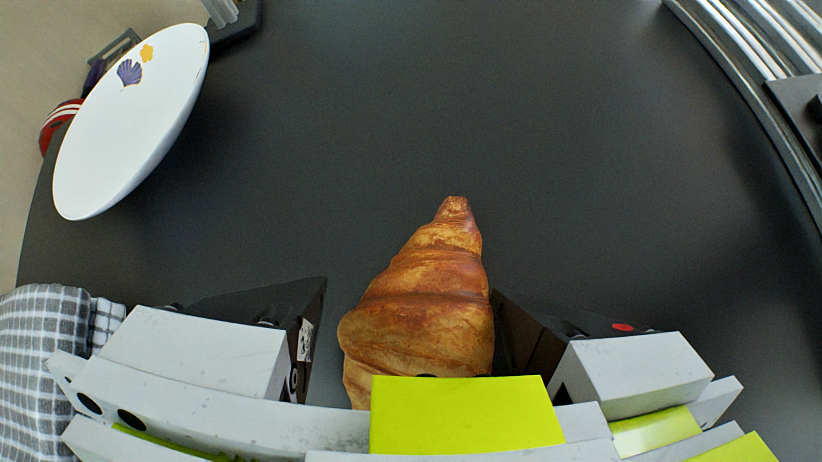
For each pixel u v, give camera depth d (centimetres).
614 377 6.7
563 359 8.0
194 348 6.4
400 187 18.8
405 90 21.1
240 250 19.1
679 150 16.8
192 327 6.9
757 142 15.9
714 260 14.3
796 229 13.4
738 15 18.8
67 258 22.2
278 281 18.0
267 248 18.8
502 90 20.0
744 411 11.1
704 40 18.8
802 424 9.7
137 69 24.1
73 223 23.5
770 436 10.1
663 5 21.4
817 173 11.5
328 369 16.1
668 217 15.7
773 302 12.6
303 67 23.5
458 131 19.4
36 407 10.4
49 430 10.3
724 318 13.2
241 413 5.1
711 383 7.2
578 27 21.3
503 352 15.1
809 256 12.7
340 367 16.0
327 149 20.4
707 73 18.4
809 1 34.9
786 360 11.3
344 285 17.4
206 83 25.4
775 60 17.0
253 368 6.3
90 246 22.0
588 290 15.3
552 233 16.6
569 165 17.7
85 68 93.1
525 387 5.1
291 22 26.2
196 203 20.9
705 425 7.5
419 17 23.6
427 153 19.2
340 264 17.8
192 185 21.5
